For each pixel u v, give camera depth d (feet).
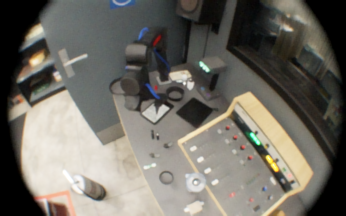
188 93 3.072
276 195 1.522
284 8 7.009
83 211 3.165
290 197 1.679
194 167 2.037
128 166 4.410
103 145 4.728
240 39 2.348
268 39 8.515
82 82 2.794
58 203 2.780
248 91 2.450
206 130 2.289
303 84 6.876
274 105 2.005
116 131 4.643
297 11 6.131
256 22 9.873
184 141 2.262
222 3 1.919
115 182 4.013
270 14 7.957
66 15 1.623
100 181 3.952
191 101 2.866
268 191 1.594
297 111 1.592
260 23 9.548
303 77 6.719
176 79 3.325
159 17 2.788
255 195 1.616
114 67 3.075
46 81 5.662
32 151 4.013
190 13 1.940
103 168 4.251
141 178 4.202
